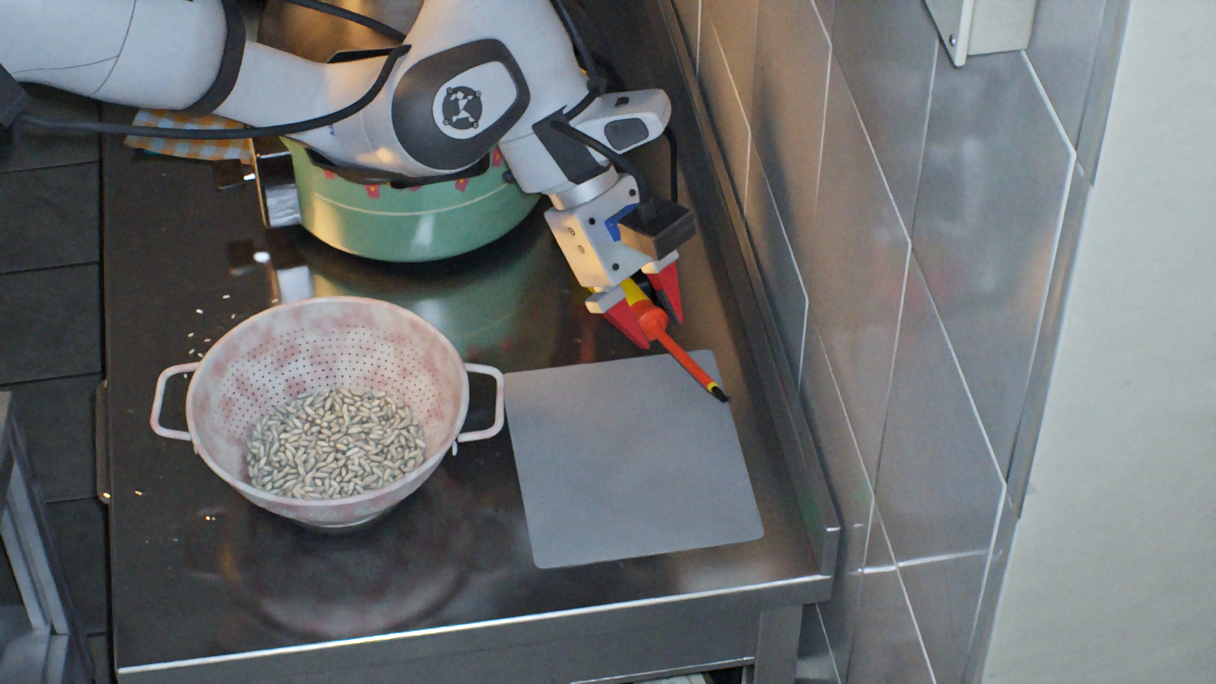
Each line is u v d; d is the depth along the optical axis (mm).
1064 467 1154
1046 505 1176
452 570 1662
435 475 1728
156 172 1984
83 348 2656
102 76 1445
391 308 1728
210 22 1474
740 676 2185
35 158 2904
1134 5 923
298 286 1879
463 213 1840
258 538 1684
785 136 1655
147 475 1729
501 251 1908
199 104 1529
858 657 1626
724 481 1721
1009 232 1134
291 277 1887
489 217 1861
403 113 1561
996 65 1118
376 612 1634
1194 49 948
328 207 1845
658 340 1831
